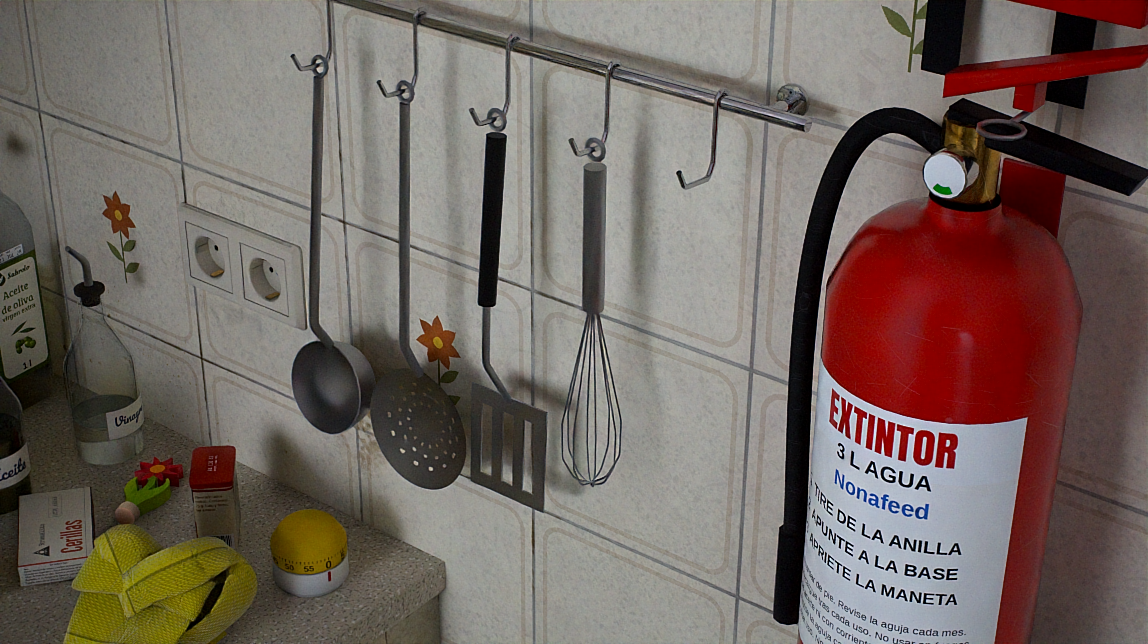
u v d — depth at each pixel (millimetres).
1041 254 997
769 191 1217
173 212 1642
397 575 1569
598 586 1475
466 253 1423
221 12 1496
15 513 1647
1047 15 1046
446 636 1628
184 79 1560
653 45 1231
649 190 1282
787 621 1194
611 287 1340
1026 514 1043
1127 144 1045
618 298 1340
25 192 1781
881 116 1019
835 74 1150
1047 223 1092
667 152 1259
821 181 1059
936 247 992
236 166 1560
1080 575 1178
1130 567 1152
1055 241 1021
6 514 1646
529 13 1289
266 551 1598
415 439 1478
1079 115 1057
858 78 1141
